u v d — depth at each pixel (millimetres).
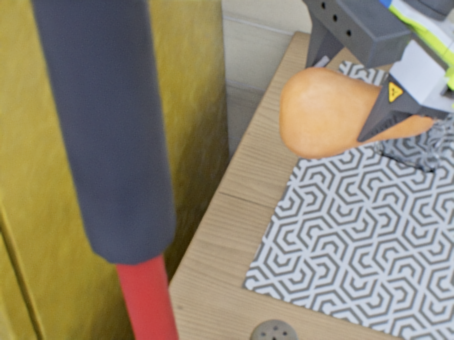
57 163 962
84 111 234
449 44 754
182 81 1228
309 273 1067
